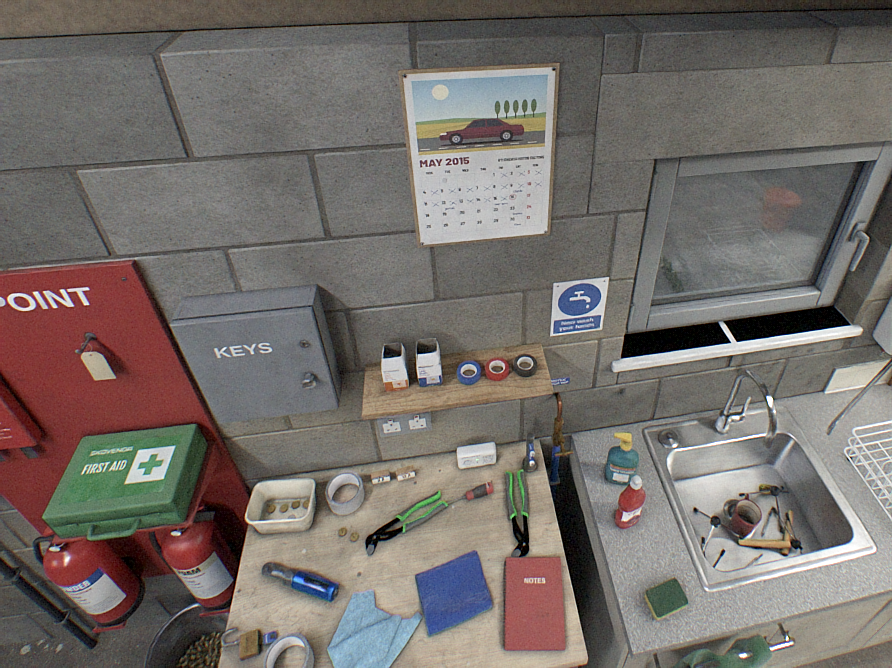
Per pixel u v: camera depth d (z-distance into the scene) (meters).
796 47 1.178
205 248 1.186
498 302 1.427
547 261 1.381
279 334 1.231
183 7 1.032
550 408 1.717
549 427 1.772
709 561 1.632
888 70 1.255
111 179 1.059
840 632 1.722
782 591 1.419
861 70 1.241
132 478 1.297
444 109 1.103
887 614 1.710
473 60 1.065
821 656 1.850
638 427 1.830
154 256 1.172
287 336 1.239
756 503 1.782
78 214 1.085
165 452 1.357
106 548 1.553
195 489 1.378
